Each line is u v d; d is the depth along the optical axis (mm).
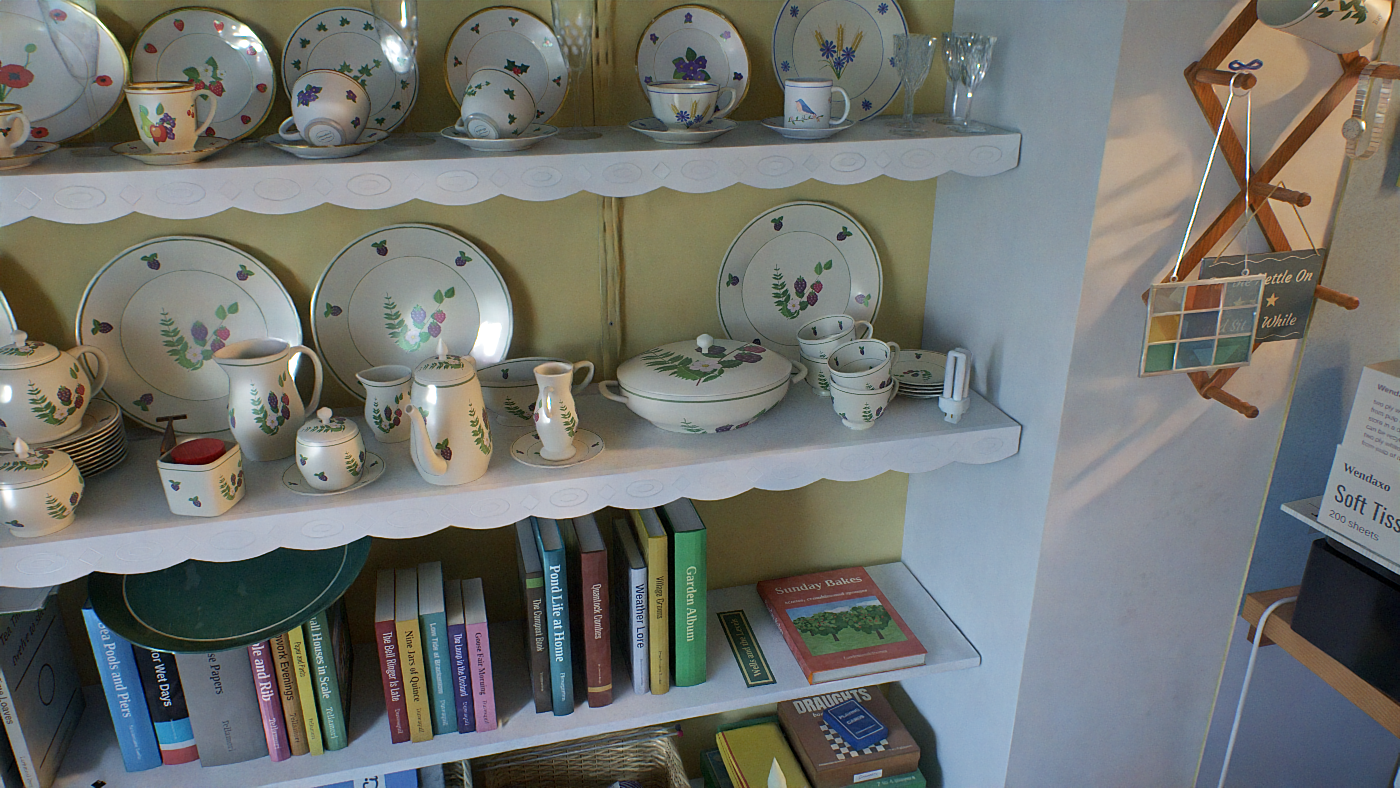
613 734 1766
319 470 1185
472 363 1288
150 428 1379
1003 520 1472
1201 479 1414
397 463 1285
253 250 1343
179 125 1102
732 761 1709
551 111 1331
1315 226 1296
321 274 1354
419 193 1155
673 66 1375
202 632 1219
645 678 1477
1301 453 1438
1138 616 1486
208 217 1314
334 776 1347
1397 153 1280
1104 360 1292
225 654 1297
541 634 1398
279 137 1185
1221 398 1307
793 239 1529
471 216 1399
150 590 1265
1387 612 1277
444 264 1408
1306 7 1135
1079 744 1560
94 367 1315
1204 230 1254
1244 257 1217
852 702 1762
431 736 1397
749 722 1812
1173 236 1246
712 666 1545
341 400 1451
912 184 1552
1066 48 1222
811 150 1257
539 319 1481
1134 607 1477
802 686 1503
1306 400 1401
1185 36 1146
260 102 1247
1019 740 1523
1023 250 1352
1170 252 1254
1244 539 1481
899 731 1726
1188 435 1376
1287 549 1506
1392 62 1226
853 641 1563
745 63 1388
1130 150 1184
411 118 1331
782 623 1606
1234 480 1430
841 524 1764
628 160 1203
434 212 1384
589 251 1461
